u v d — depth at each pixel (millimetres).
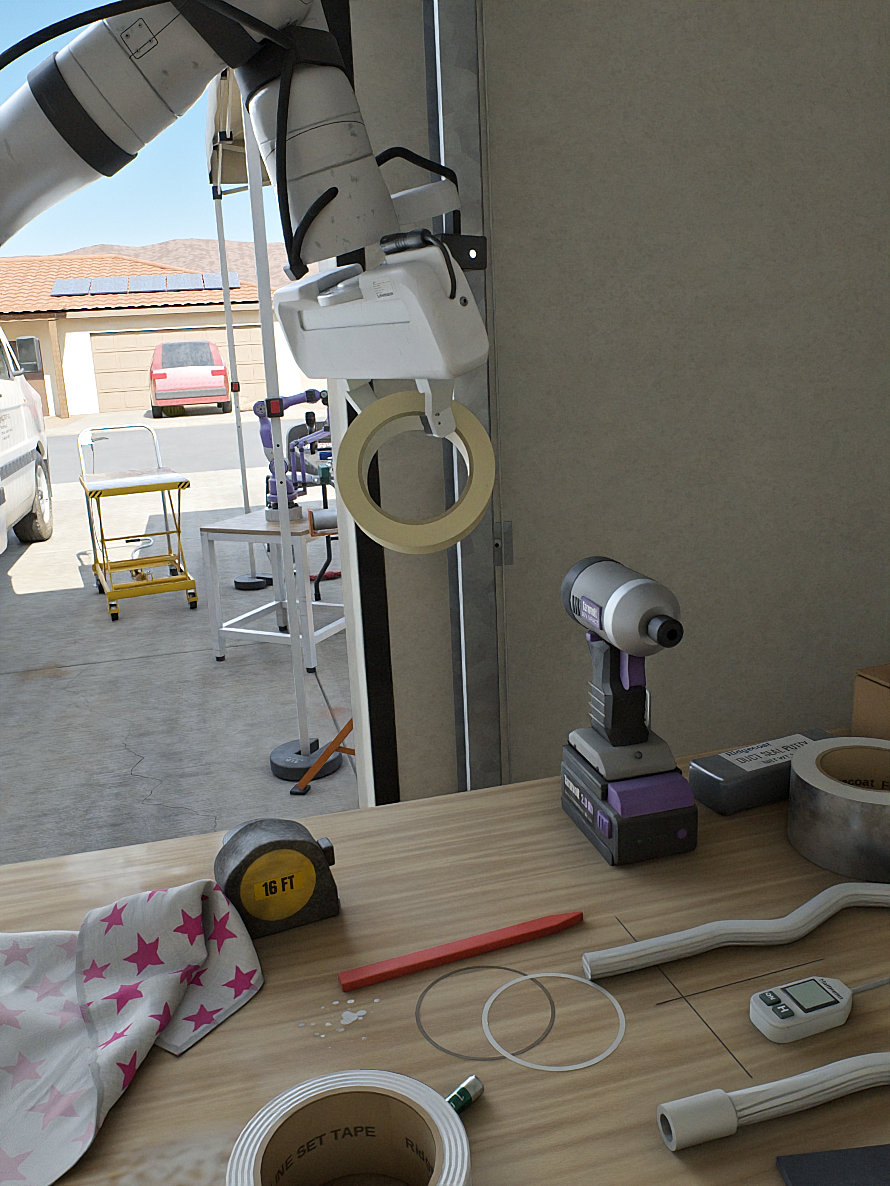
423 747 1084
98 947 619
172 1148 466
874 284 1096
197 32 536
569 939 620
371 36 899
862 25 1020
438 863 722
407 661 1055
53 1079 511
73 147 557
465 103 830
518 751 1116
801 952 593
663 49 972
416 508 1017
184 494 8560
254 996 579
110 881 718
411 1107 422
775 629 1169
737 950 599
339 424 1103
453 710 1083
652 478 1080
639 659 708
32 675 3673
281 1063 522
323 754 2514
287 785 2617
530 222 978
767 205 1040
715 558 1124
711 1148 450
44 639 4161
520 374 1013
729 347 1067
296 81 560
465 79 825
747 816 767
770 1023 516
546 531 1061
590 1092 490
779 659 1181
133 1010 557
